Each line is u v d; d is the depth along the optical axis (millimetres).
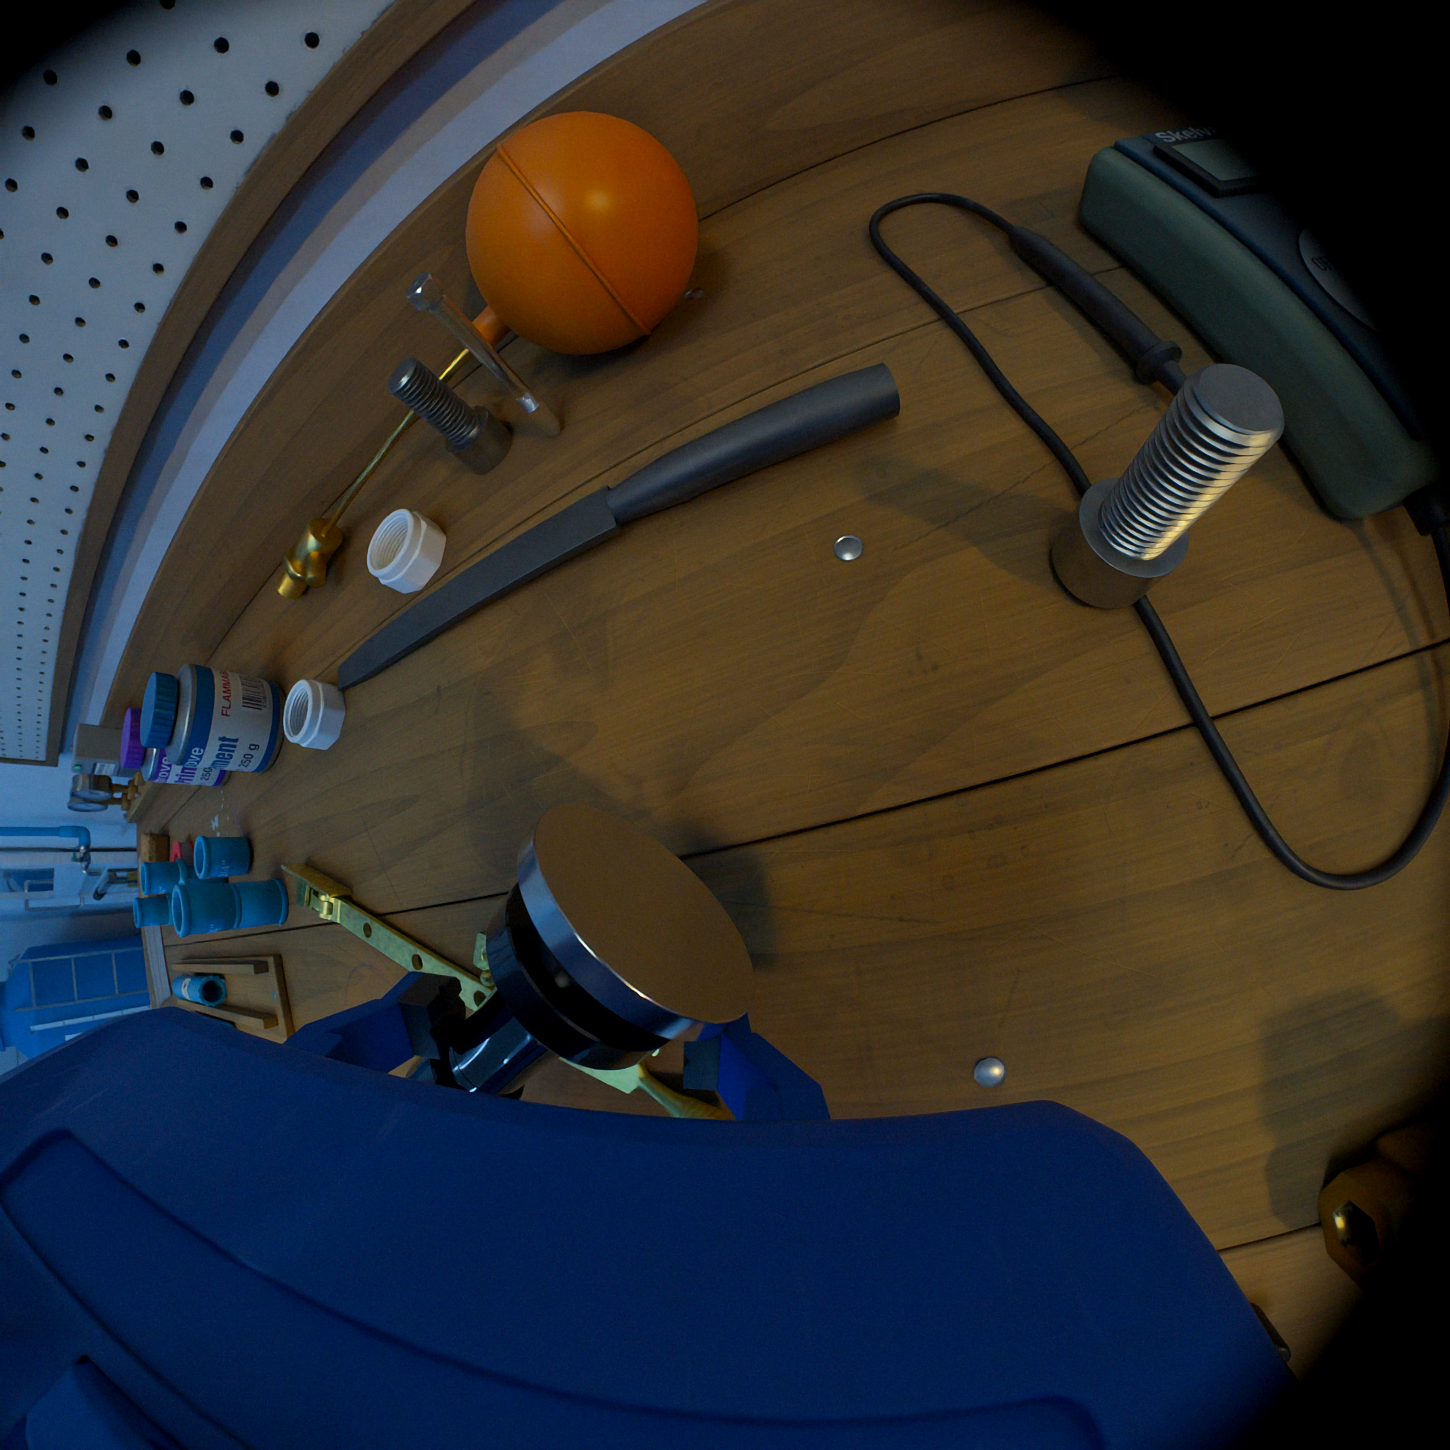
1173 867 77
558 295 125
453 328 128
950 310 99
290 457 250
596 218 99
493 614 202
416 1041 109
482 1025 105
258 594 368
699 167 125
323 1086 66
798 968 131
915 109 82
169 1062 68
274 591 346
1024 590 100
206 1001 332
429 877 215
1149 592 80
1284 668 58
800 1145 51
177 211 93
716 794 148
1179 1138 66
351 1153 54
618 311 133
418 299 113
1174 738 78
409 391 161
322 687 253
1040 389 90
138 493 240
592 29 70
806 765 133
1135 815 84
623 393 173
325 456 259
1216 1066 64
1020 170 74
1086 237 69
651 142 86
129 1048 69
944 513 111
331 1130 57
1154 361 62
